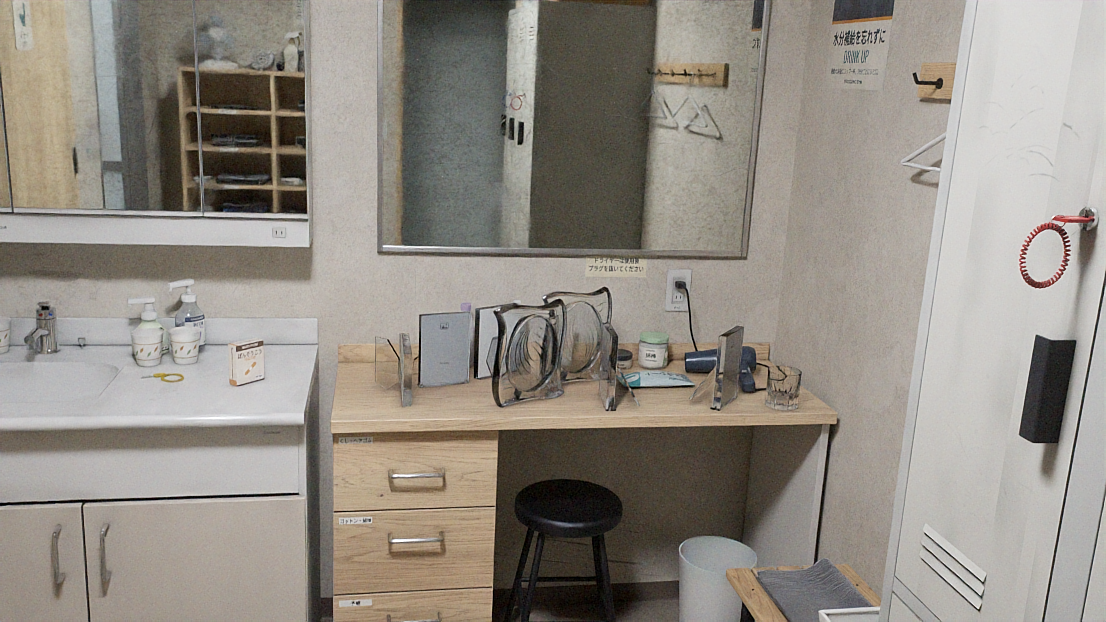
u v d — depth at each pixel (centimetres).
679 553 267.2
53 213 225.1
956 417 108.3
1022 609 97.5
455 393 237.8
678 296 270.1
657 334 267.1
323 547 271.1
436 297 259.3
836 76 242.7
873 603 215.4
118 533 207.8
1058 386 90.9
